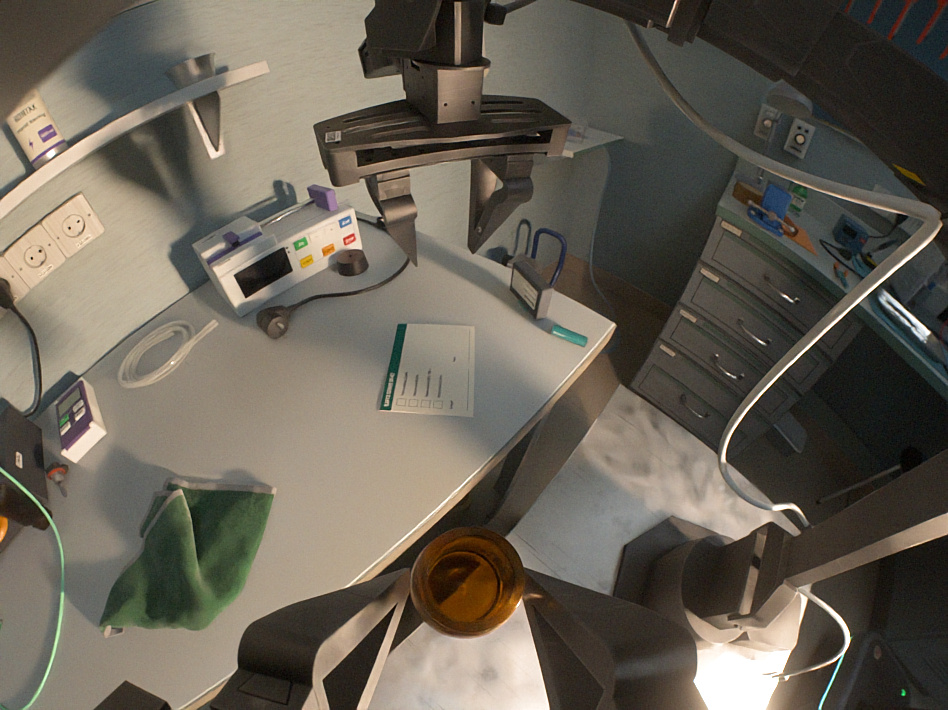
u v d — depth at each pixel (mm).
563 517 394
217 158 506
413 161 156
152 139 412
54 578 350
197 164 492
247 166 551
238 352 501
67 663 284
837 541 96
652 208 1098
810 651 474
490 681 313
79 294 499
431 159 156
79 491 421
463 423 367
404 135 138
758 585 167
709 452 382
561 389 374
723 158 662
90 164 373
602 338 394
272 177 597
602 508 387
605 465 415
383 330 466
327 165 153
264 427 414
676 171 881
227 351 508
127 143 390
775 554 162
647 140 887
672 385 976
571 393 1308
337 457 374
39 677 274
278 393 439
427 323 458
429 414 381
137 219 491
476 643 340
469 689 313
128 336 618
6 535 385
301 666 62
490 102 151
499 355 407
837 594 511
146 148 417
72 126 309
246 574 313
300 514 346
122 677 273
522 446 682
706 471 370
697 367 848
